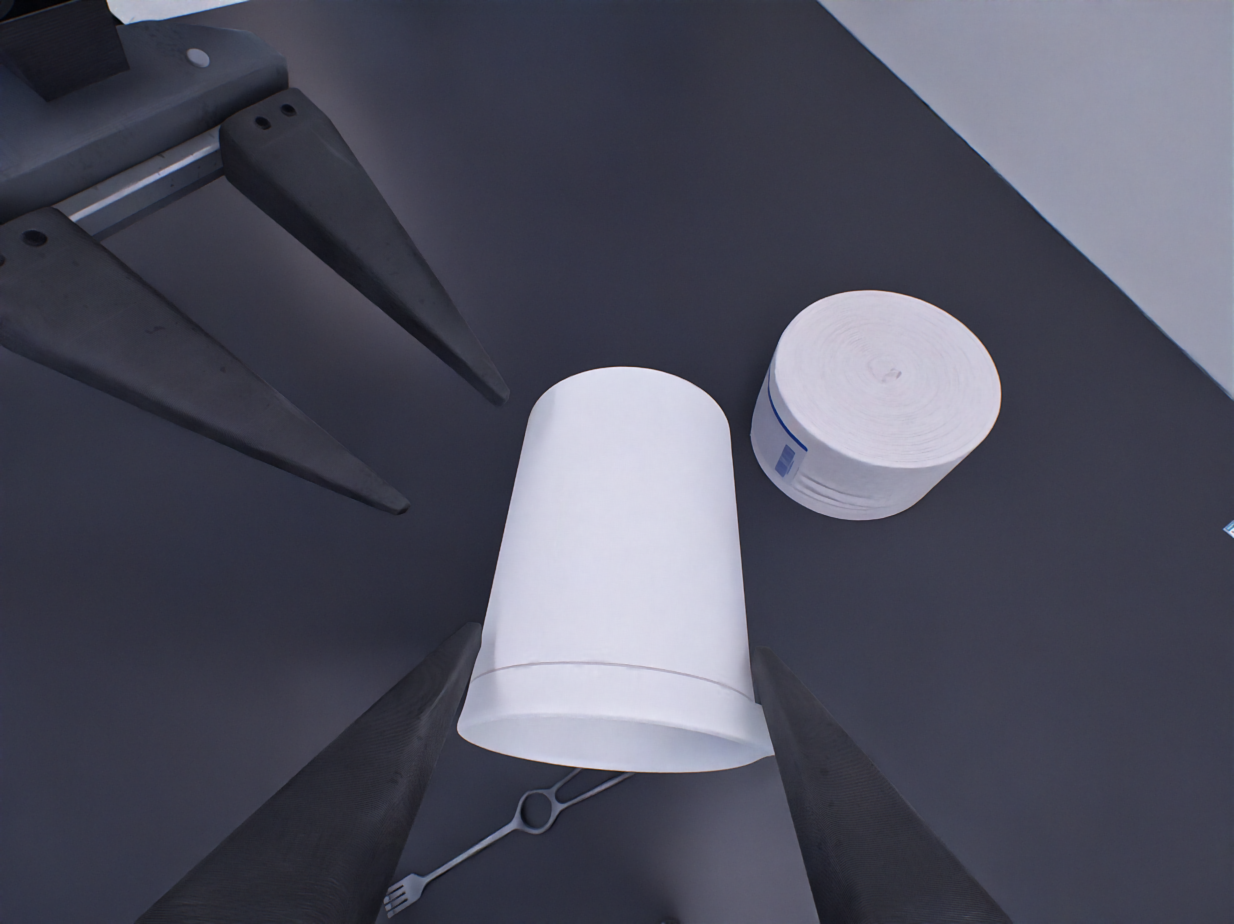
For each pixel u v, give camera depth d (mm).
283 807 100
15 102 142
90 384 154
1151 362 451
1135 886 303
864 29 659
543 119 631
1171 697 343
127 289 148
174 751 355
